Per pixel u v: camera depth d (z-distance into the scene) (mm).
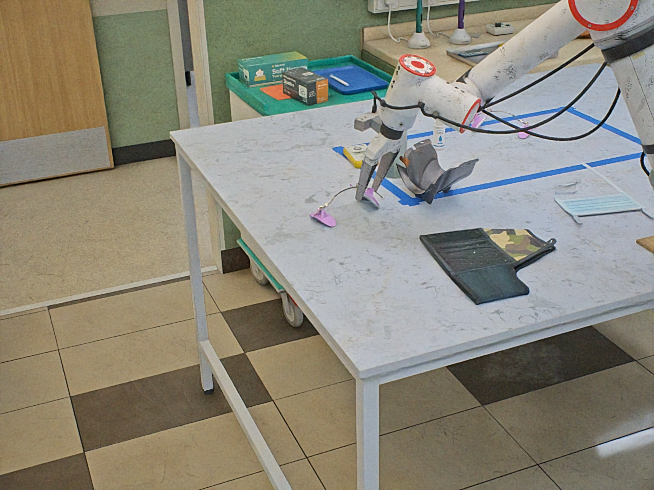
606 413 2790
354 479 2550
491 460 2608
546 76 1720
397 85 1815
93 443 2724
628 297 1653
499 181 2152
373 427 1545
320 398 2894
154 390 2958
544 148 2340
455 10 3571
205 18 3190
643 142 1593
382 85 3067
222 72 3299
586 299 1648
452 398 2877
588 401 2846
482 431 2726
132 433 2761
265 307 3417
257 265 3347
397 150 1978
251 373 3030
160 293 3535
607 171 2190
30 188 4526
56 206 4318
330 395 2908
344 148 2322
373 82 3144
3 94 4345
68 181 4597
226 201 2088
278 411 2840
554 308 1622
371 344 1532
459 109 1773
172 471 2601
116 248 3898
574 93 2749
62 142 4554
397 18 3485
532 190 2099
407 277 1740
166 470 2606
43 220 4178
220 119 3374
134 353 3158
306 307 1666
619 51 1525
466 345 1537
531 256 1772
